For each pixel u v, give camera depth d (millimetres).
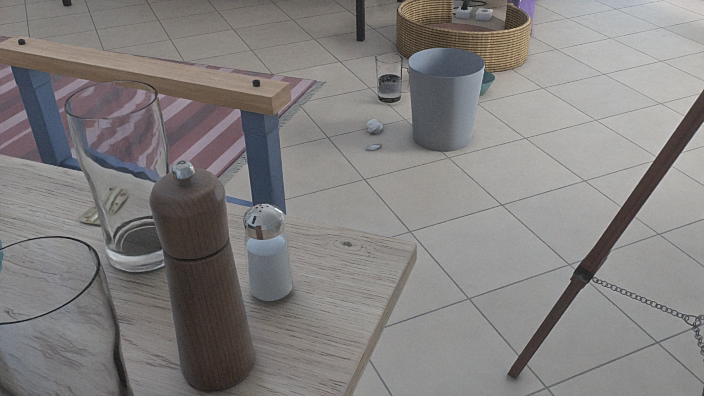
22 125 2495
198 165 2228
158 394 496
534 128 2407
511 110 2529
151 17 3499
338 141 2356
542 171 2164
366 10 3525
